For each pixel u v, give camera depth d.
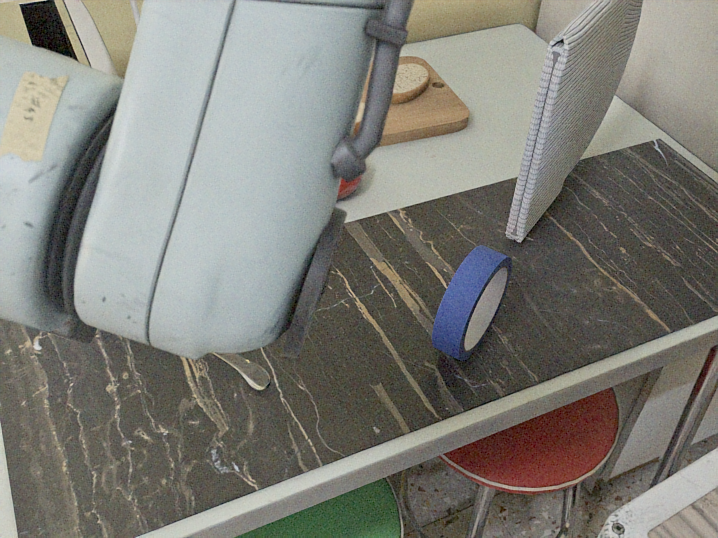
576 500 1.105
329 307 0.705
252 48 0.184
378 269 0.745
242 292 0.204
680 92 0.959
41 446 0.586
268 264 0.203
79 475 0.569
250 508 0.558
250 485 0.569
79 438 0.592
